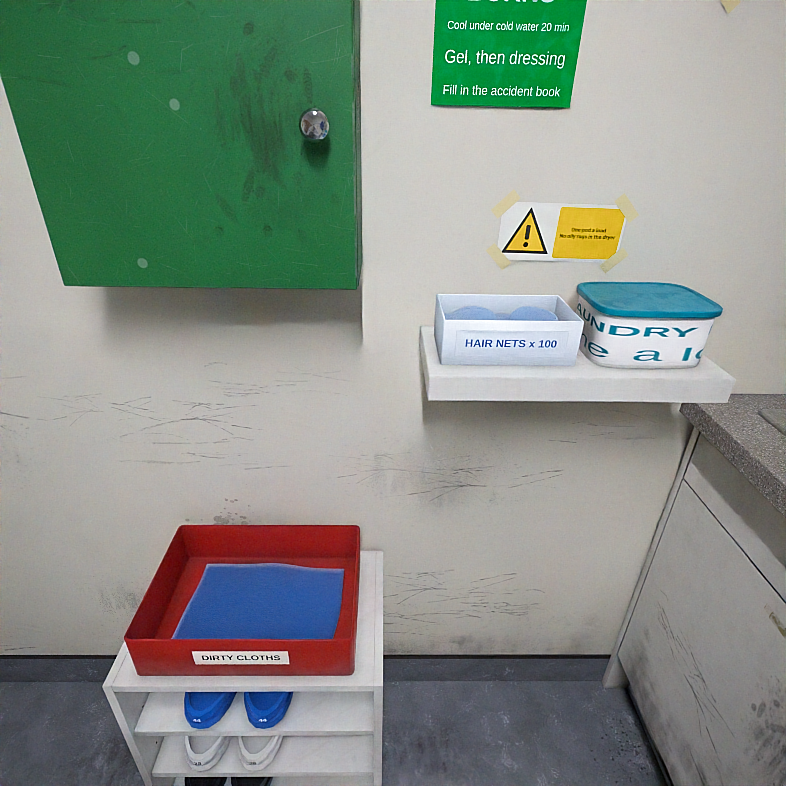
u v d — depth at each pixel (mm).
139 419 976
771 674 791
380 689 876
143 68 565
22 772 1184
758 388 959
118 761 1207
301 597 1021
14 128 735
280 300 864
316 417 979
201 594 1024
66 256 665
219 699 950
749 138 752
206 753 1006
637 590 1206
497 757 1228
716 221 809
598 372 732
